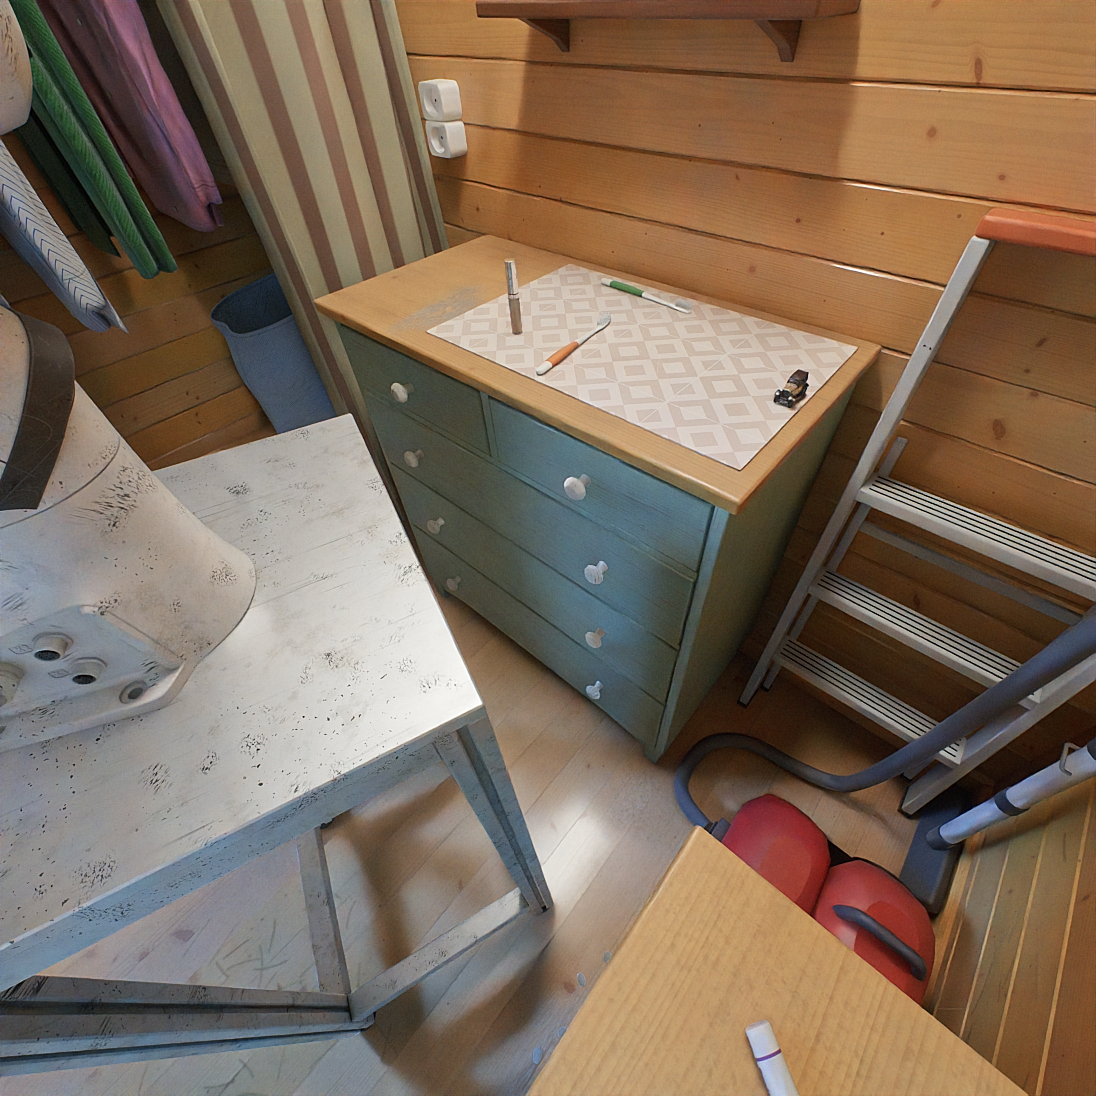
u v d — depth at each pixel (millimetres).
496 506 934
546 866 1057
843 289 735
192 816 304
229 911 1020
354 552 442
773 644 1089
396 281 947
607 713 1182
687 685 917
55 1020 365
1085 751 692
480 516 1010
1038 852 813
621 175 851
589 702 1292
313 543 451
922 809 1108
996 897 850
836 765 1174
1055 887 733
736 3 544
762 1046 279
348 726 338
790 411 628
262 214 898
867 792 1134
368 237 994
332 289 1053
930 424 763
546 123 884
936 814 1060
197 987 513
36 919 272
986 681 817
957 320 670
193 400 1561
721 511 577
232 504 488
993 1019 698
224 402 1629
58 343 279
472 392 766
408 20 944
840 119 631
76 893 280
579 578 886
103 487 302
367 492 494
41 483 274
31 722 337
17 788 318
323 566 432
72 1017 377
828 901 848
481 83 921
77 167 865
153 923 1011
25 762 328
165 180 1047
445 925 995
